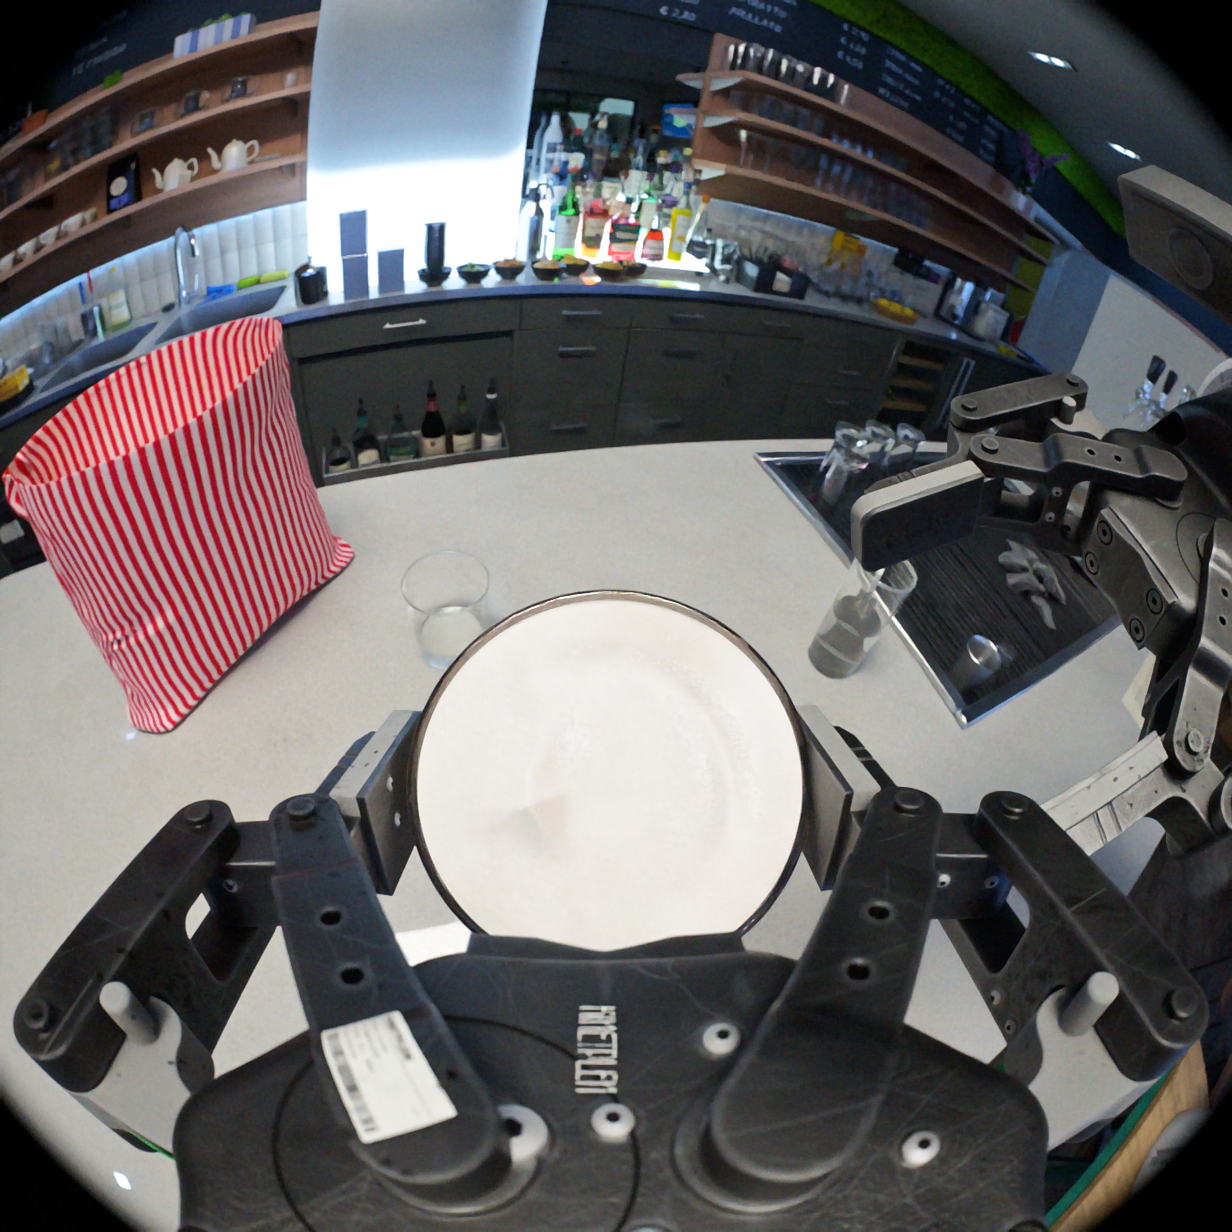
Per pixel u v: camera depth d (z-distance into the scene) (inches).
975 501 4.73
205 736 17.19
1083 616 33.47
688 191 60.28
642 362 71.50
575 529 27.74
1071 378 4.66
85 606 12.52
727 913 3.52
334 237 47.80
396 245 50.17
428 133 42.17
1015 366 95.15
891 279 92.12
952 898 2.67
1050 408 4.75
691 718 3.96
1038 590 32.82
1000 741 22.07
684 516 29.65
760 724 3.95
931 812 2.77
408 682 20.56
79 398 11.90
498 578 24.83
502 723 3.93
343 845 2.59
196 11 17.87
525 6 31.63
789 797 3.80
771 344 75.38
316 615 21.98
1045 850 2.20
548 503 28.88
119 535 11.43
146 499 11.57
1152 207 2.20
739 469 33.80
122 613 13.16
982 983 2.22
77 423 12.22
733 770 3.87
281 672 19.81
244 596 17.64
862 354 81.70
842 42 49.70
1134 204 2.45
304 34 29.14
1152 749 2.52
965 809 19.47
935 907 2.72
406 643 21.76
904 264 87.54
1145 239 2.67
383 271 50.20
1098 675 26.35
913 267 85.74
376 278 54.12
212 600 16.15
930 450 42.13
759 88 55.13
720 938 2.15
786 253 86.29
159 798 14.99
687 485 31.70
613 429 78.65
